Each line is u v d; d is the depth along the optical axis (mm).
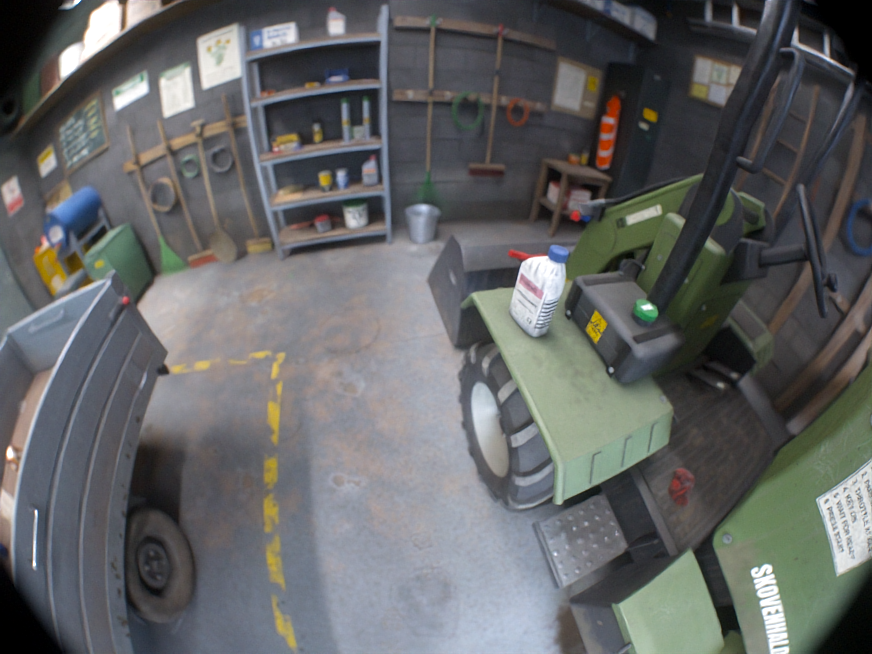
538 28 1497
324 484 1019
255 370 1389
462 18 1397
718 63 927
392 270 2080
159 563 472
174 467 928
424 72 1694
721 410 726
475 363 901
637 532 647
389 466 1101
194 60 1021
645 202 692
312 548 827
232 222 2081
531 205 2797
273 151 1713
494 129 2154
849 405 103
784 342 1151
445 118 2008
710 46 891
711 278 504
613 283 694
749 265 442
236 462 1022
